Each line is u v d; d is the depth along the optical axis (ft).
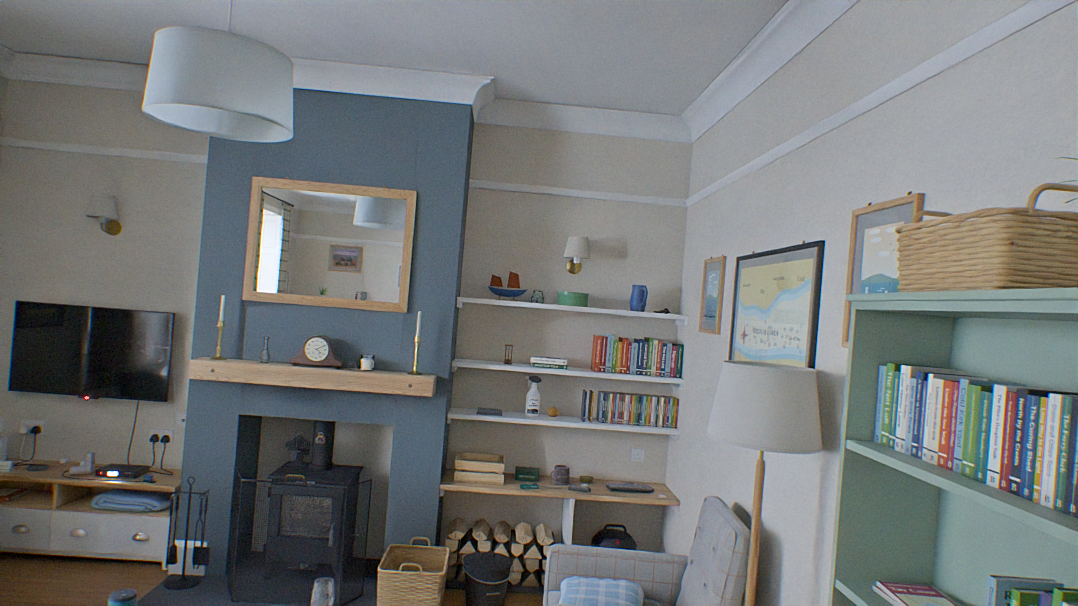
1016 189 5.107
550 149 14.558
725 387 7.488
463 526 13.803
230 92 7.146
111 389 13.864
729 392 7.405
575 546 10.538
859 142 7.517
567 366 13.933
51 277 14.077
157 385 13.907
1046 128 4.864
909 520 5.491
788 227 9.257
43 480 12.816
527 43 11.016
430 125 13.135
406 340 13.115
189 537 12.926
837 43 8.246
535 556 13.509
